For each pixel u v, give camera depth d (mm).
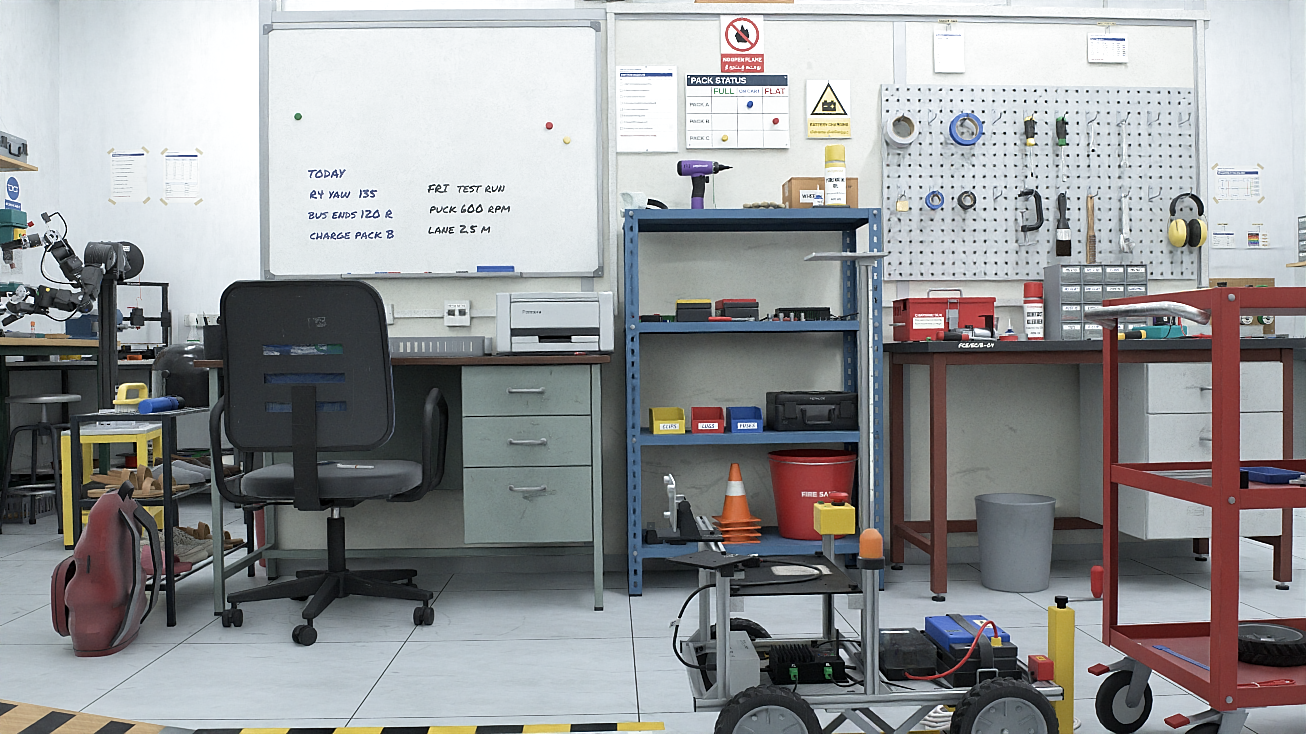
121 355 5383
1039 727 1666
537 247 3648
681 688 2380
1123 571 3543
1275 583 3304
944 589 3166
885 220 3687
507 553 3464
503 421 3100
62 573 2657
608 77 3645
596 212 3654
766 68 3683
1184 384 3172
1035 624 2881
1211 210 6122
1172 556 3759
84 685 2406
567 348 3254
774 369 3699
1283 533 3204
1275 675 1836
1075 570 3577
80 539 2656
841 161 3338
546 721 2172
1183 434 3174
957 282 3719
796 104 3689
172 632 2886
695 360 3688
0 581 3544
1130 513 3280
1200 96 3725
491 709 2248
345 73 3615
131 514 2785
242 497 2936
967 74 3710
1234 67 6116
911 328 3408
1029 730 1669
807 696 1698
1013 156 3701
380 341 2776
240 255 5914
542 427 3105
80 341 4798
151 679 2457
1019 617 2961
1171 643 2060
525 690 2376
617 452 3682
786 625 2922
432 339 3354
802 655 1866
